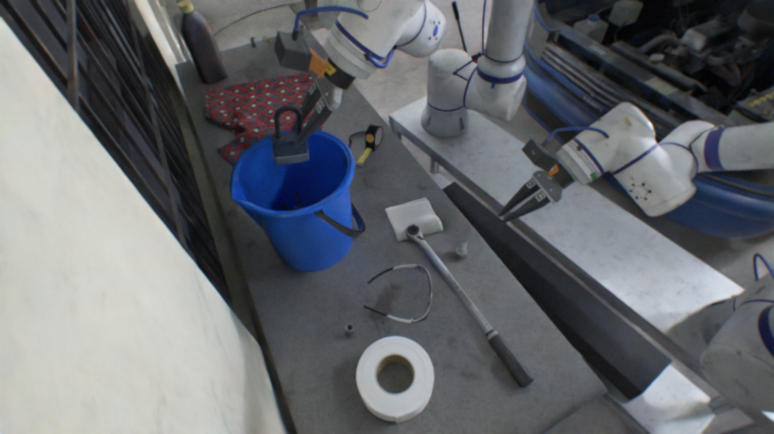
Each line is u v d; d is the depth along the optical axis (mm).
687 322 1096
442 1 3813
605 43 2448
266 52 1709
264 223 873
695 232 2058
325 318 940
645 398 1445
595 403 1579
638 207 2175
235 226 1124
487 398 816
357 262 1033
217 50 1507
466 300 923
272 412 751
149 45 1557
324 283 998
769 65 2131
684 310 1118
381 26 626
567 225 1316
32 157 292
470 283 981
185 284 542
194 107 1484
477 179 1462
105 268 332
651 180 800
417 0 619
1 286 208
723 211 1611
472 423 789
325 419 805
